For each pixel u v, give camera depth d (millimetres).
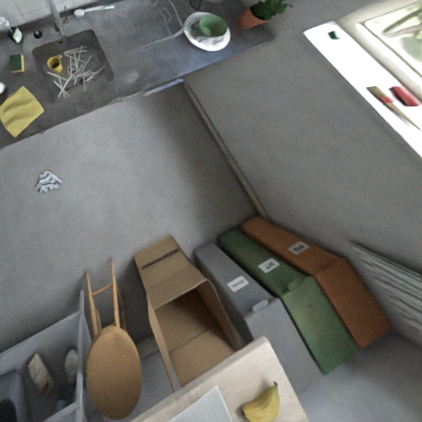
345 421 666
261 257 1037
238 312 862
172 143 1513
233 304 893
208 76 1355
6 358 983
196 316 999
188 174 1429
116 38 870
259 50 942
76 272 1225
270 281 913
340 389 727
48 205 1366
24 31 891
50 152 1500
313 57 748
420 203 615
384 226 721
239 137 1274
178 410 556
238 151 1329
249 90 1075
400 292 701
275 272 941
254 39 858
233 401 561
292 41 797
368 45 690
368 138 679
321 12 682
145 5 917
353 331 791
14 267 1239
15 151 1506
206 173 1430
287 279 893
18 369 968
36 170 1453
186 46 849
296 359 764
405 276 671
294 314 813
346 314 811
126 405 743
